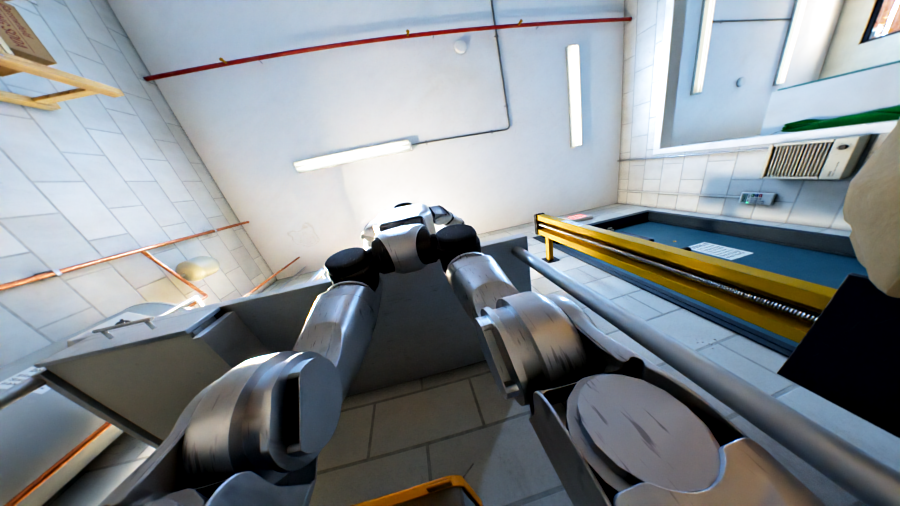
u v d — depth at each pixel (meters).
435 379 0.870
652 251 0.837
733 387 0.211
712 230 1.805
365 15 1.724
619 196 2.869
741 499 0.060
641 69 2.099
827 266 1.127
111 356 0.495
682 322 0.885
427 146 2.239
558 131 2.419
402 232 0.449
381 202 2.372
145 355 0.511
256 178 2.049
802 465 0.432
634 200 2.674
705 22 2.175
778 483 0.061
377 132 2.102
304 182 2.149
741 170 1.654
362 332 0.296
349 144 2.097
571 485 0.097
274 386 0.133
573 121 2.354
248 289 2.027
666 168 2.200
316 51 1.760
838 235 1.210
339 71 1.849
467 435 0.648
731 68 2.489
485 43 1.963
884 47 2.274
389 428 0.708
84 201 1.081
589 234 1.161
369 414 0.768
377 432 0.701
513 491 0.503
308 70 1.802
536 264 0.585
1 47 0.693
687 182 2.055
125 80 1.410
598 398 0.100
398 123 2.105
